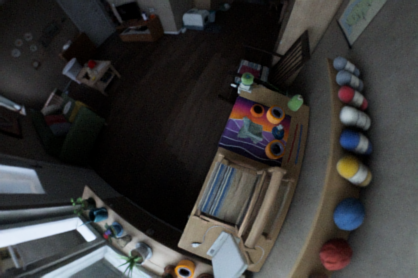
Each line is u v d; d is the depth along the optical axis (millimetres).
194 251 699
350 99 362
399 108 200
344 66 415
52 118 1171
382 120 274
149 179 1565
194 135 1725
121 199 1346
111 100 1980
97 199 780
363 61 387
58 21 1231
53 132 1005
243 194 817
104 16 2287
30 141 770
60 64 1825
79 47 1980
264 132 936
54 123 1166
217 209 688
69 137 1142
